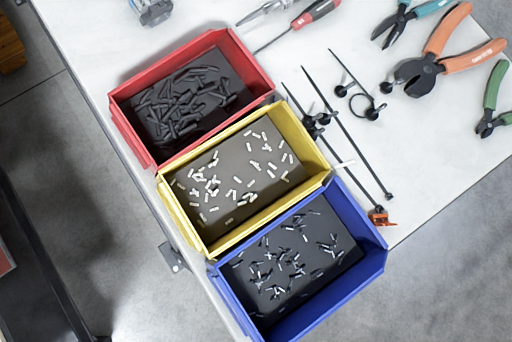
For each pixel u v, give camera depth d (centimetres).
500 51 66.2
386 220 58.5
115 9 68.8
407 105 64.7
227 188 59.0
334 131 63.4
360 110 64.4
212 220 57.8
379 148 62.7
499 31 164.8
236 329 55.4
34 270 110.1
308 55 66.9
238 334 55.2
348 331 133.1
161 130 61.9
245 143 60.9
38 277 109.6
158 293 135.9
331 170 61.7
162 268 138.2
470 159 62.4
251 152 60.5
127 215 143.0
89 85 65.1
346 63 66.6
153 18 67.2
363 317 134.3
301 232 57.0
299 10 69.2
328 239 57.2
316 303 53.0
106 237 140.8
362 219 55.9
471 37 68.2
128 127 55.8
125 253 139.4
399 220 59.7
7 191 129.2
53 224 141.8
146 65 66.1
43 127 151.4
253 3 69.5
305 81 65.7
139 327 132.9
